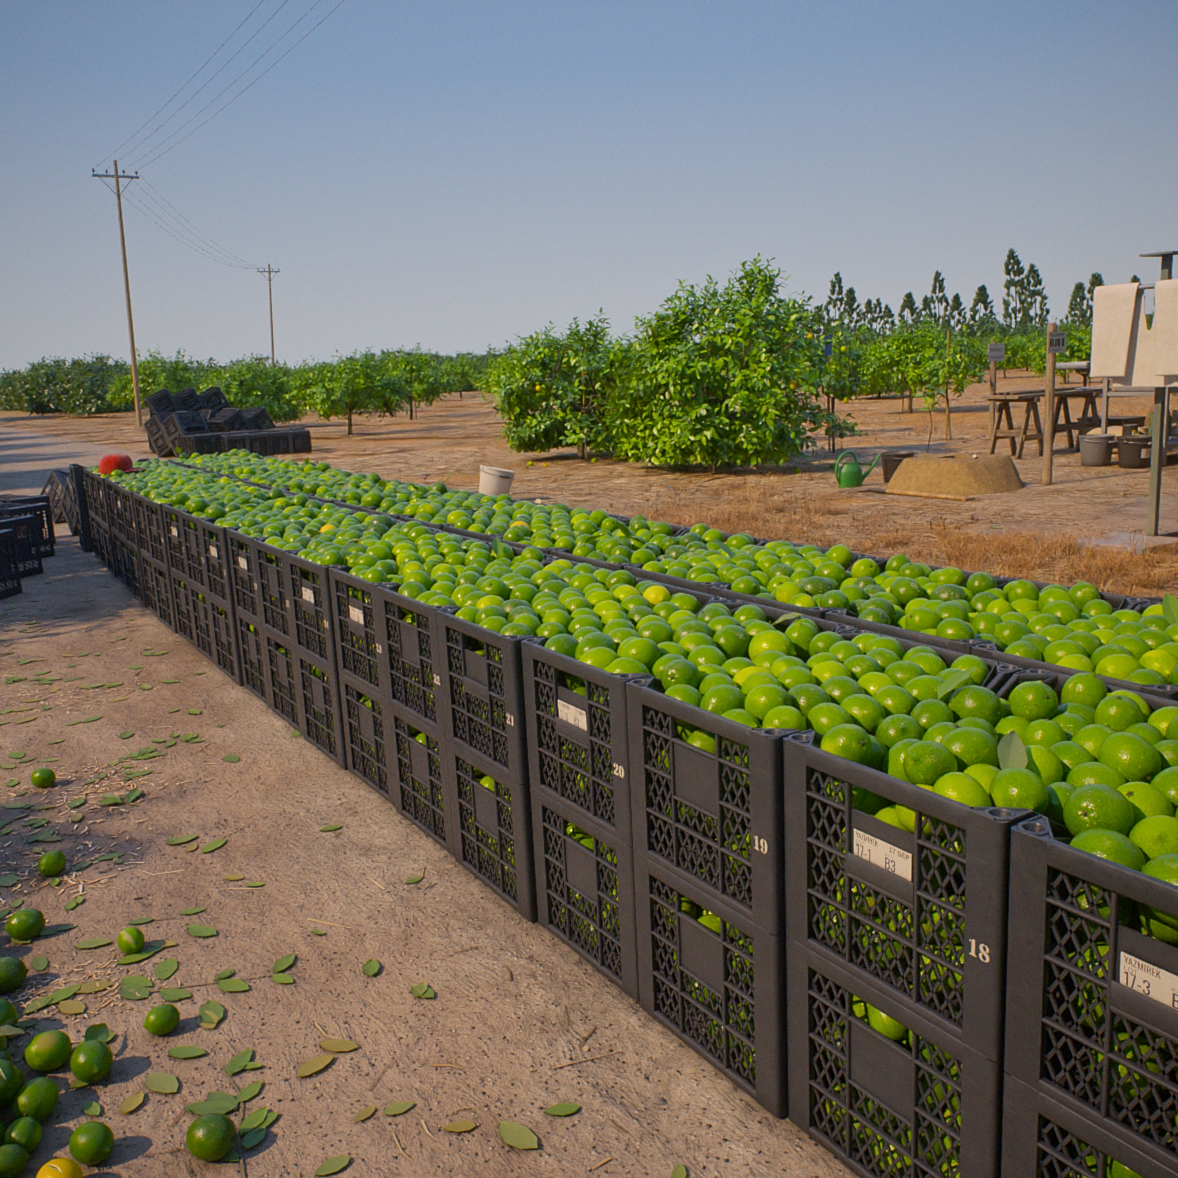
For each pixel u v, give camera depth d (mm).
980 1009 1268
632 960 1921
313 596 3153
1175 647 1803
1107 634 1921
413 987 2015
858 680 1754
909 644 1961
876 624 2105
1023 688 1597
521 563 2885
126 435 25251
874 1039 1438
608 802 1933
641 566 2855
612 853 2035
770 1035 1602
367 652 2871
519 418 12862
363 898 2375
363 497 4621
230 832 2763
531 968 2066
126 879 2526
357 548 3276
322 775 3129
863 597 2399
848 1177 1501
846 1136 1508
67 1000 2027
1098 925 1159
